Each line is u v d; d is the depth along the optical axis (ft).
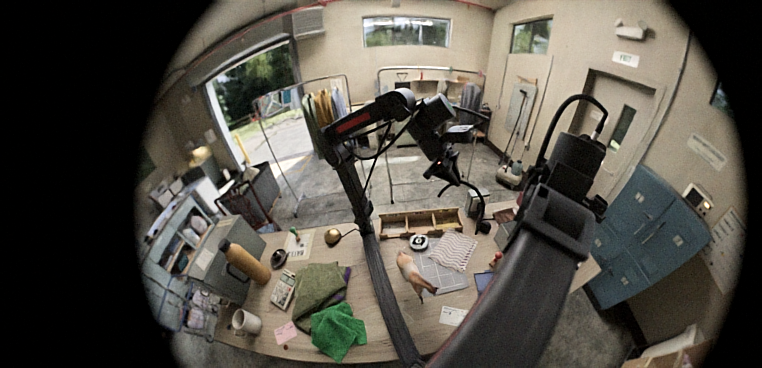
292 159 10.046
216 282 0.791
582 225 0.341
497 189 8.310
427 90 10.296
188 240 2.475
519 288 0.279
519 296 0.269
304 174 8.507
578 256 0.297
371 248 2.059
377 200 7.163
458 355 0.212
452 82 10.217
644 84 1.926
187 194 2.578
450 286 1.820
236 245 1.078
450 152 1.349
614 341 2.759
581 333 3.287
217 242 0.982
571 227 0.351
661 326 1.687
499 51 7.925
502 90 9.036
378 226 2.403
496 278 0.311
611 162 4.248
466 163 10.046
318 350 1.093
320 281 1.529
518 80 7.415
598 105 0.432
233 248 1.015
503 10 5.852
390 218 2.408
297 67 6.235
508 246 0.491
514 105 8.193
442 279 1.880
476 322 0.249
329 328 1.220
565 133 0.459
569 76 4.488
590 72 3.634
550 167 0.536
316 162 9.591
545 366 2.790
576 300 4.135
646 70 1.656
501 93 9.226
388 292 1.657
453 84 10.342
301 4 3.257
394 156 10.227
